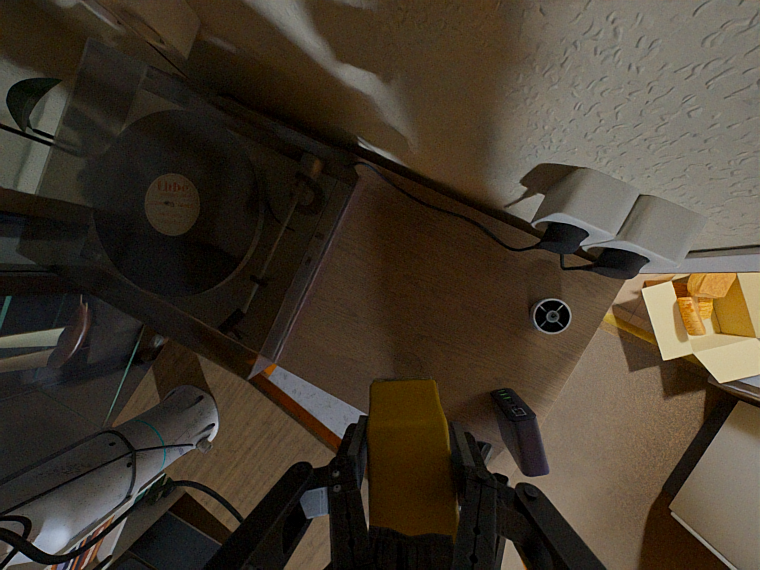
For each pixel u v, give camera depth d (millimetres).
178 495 1344
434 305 431
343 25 216
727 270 276
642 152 198
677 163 193
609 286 399
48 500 336
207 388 599
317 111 392
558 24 146
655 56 139
